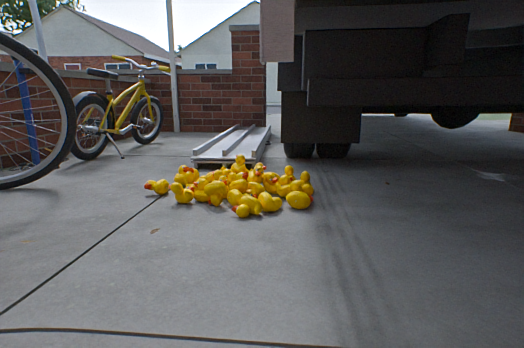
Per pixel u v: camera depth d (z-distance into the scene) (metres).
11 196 1.388
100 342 0.570
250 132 3.084
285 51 1.032
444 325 0.610
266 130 2.901
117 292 0.714
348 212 1.190
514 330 0.609
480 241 0.955
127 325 0.611
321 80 1.241
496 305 0.672
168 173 1.789
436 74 1.243
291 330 0.598
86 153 2.101
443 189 1.473
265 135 2.673
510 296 0.703
